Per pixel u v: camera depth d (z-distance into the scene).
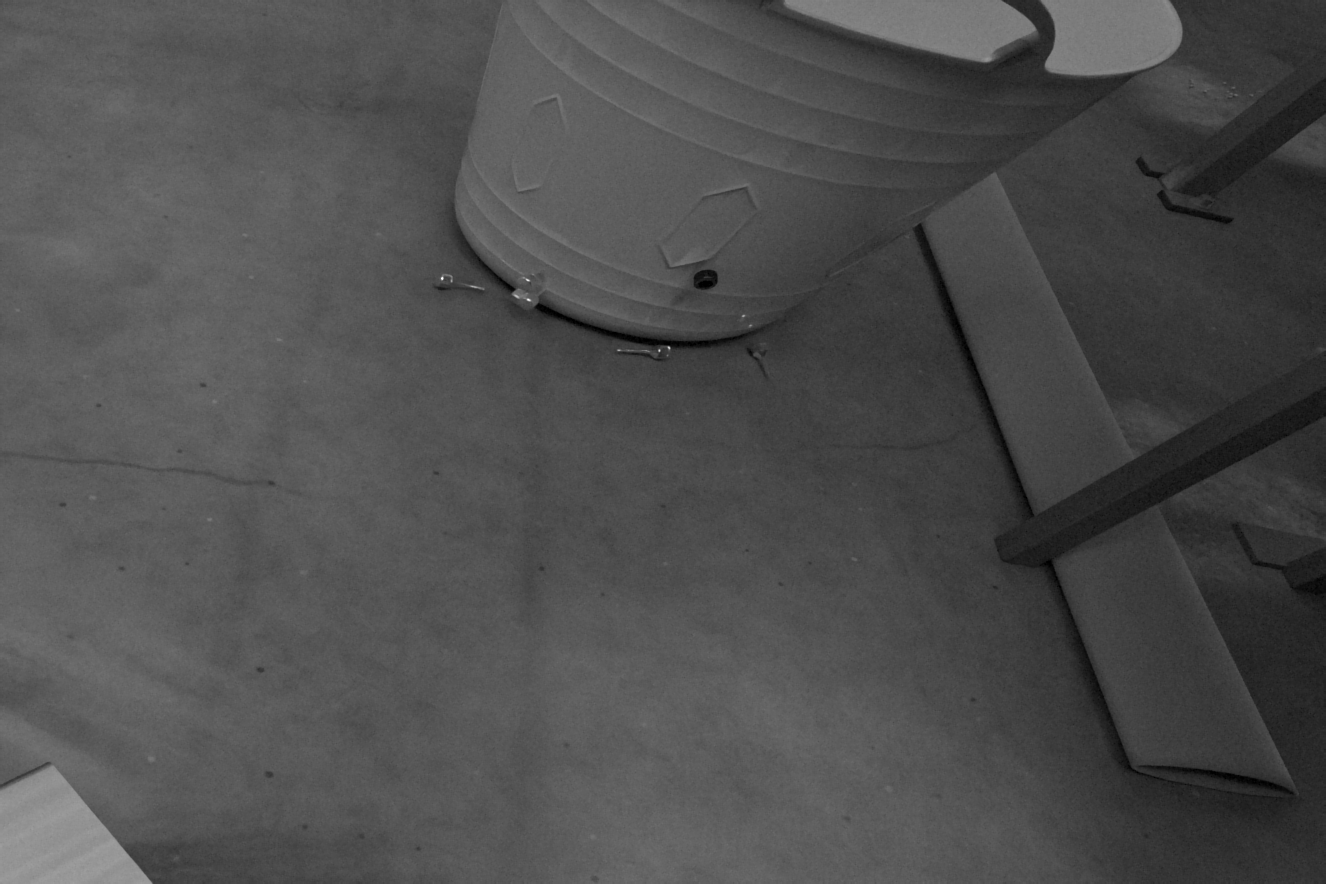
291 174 0.874
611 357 0.803
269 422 0.698
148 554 0.616
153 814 0.522
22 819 0.342
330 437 0.699
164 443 0.670
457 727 0.583
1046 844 0.605
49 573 0.596
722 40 0.573
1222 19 1.512
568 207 0.721
